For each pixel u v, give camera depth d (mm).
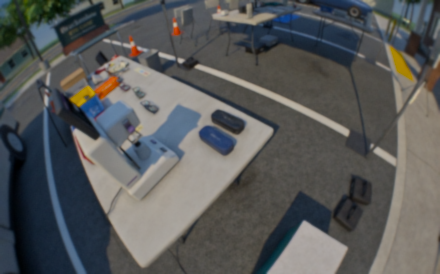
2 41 6913
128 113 454
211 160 676
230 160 668
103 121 434
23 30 8963
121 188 599
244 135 741
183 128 803
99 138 384
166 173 655
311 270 633
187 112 873
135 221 532
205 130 725
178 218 536
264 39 3003
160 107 925
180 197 586
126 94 1065
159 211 555
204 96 945
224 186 607
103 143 390
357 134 1526
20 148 1711
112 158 431
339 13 2374
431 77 1754
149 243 480
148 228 515
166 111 896
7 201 864
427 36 3369
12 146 1485
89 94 1161
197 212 548
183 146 734
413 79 2214
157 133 799
